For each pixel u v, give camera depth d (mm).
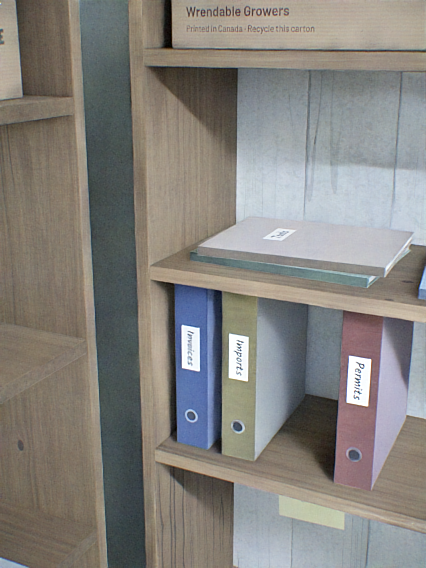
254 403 1147
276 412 1244
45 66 1017
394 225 1243
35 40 1012
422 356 1283
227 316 1124
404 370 1227
